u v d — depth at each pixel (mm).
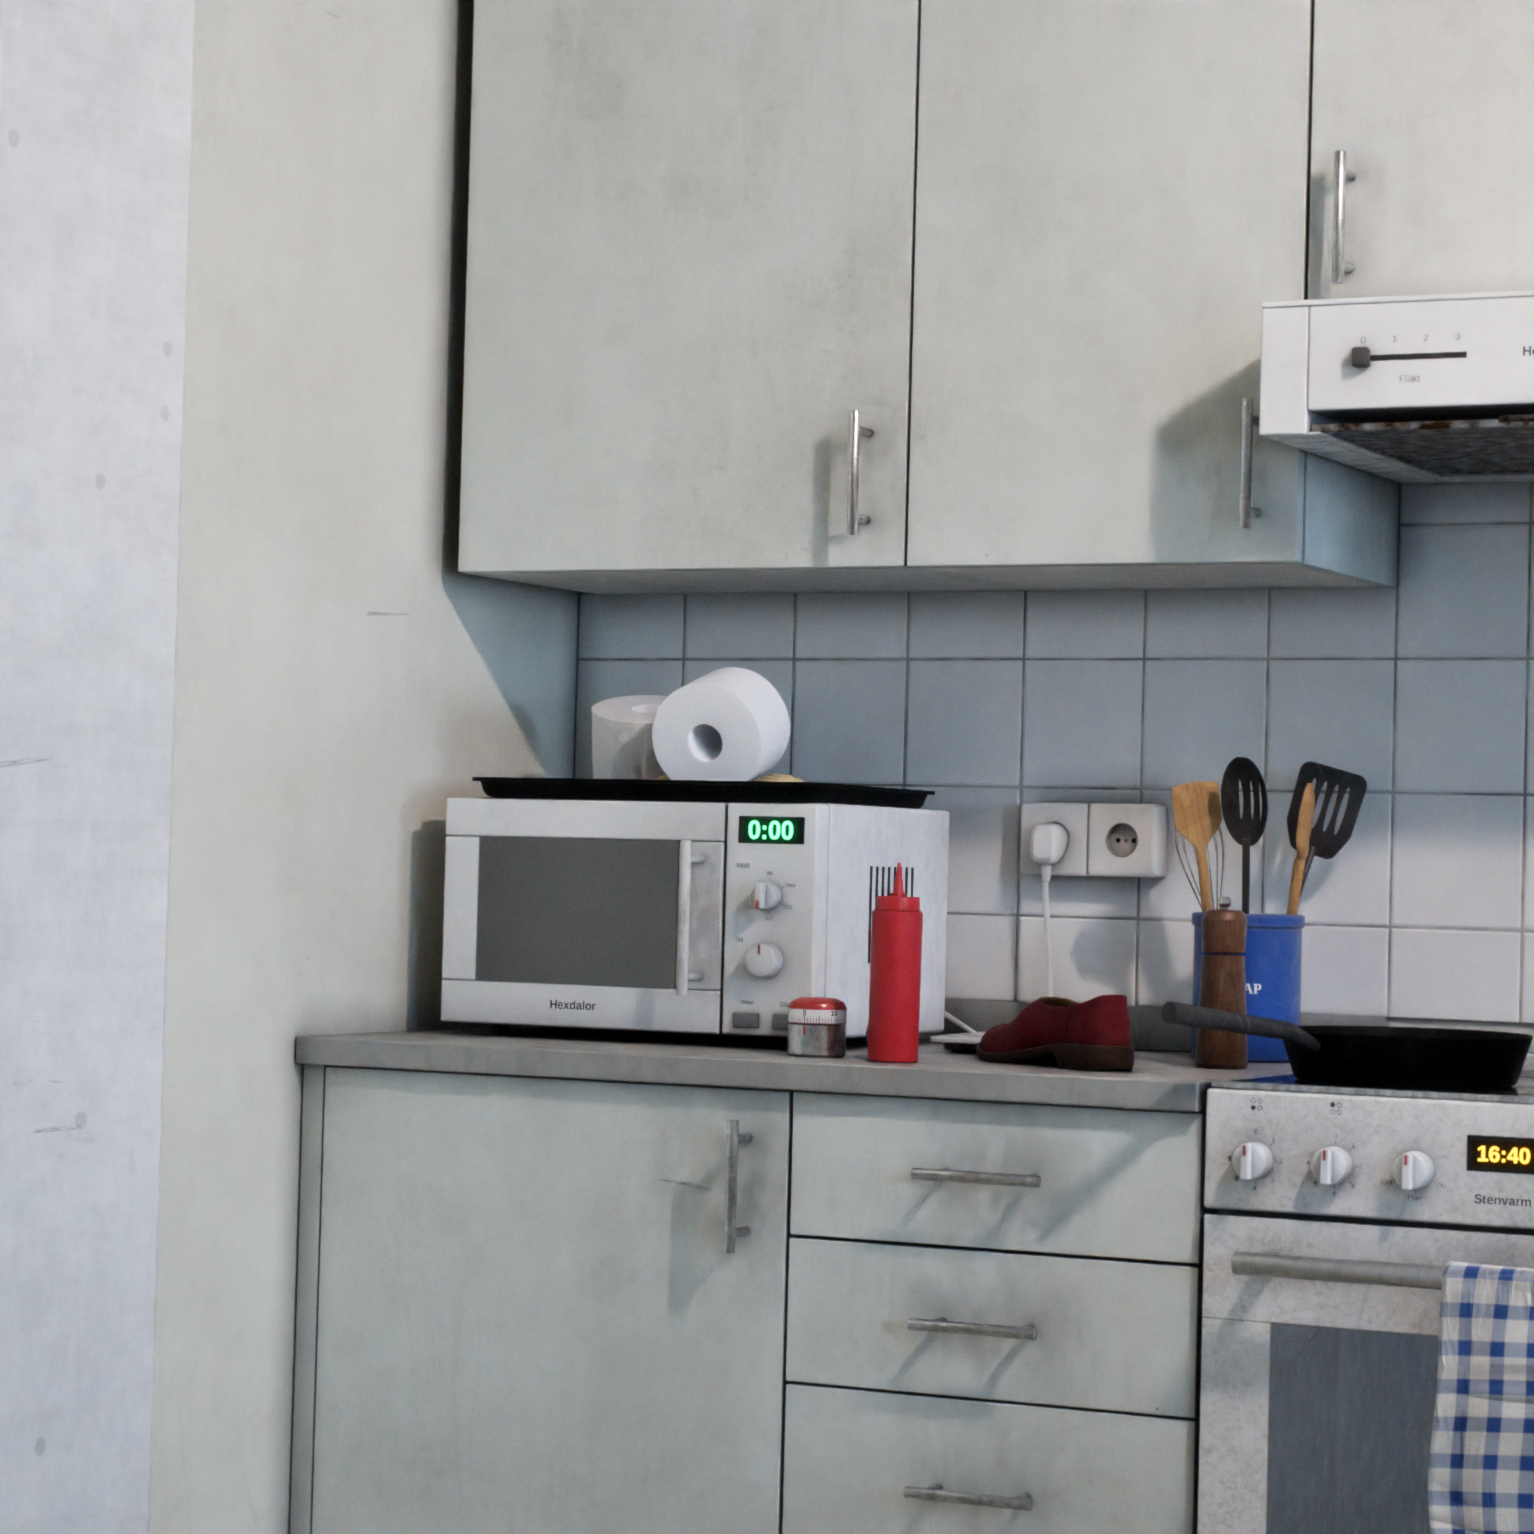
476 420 4460
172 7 2907
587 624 4778
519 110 4450
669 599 4729
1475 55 3950
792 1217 3967
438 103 4476
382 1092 4191
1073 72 4146
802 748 4641
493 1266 4122
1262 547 4032
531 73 4444
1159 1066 4051
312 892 4256
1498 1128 3633
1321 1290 3700
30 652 2760
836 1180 3947
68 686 2801
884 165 4241
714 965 4224
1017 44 4176
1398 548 4322
